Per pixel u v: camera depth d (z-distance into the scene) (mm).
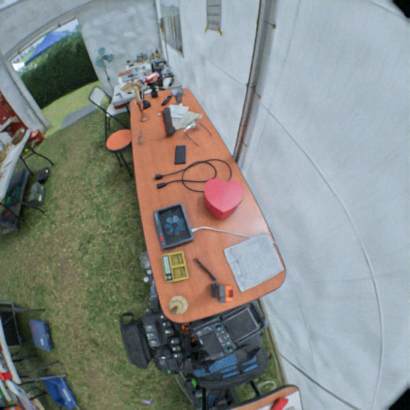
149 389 815
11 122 1597
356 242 292
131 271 1338
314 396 328
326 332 395
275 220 712
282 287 758
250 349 648
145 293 1262
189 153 958
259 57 407
